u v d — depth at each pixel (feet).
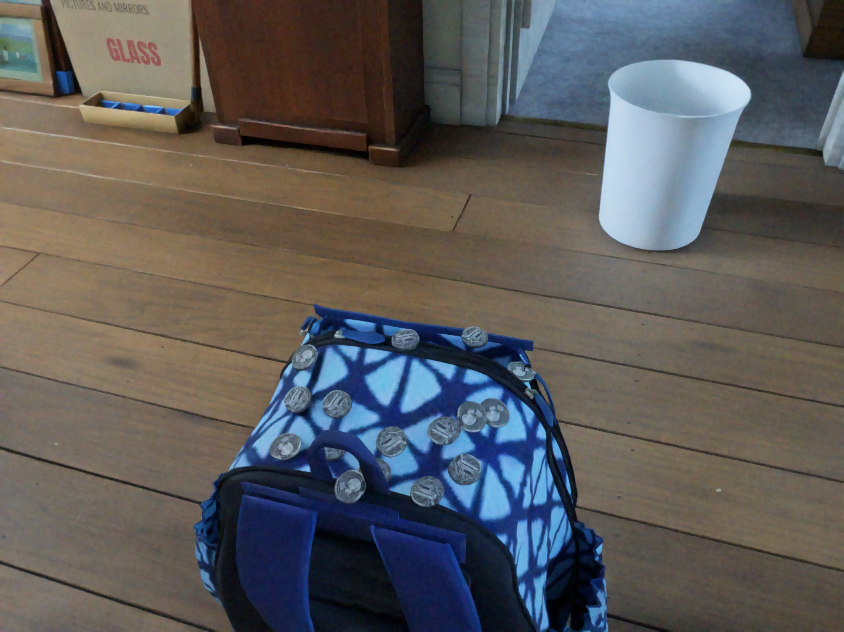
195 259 4.783
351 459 1.856
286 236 4.956
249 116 5.795
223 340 4.175
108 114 6.232
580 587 2.621
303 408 1.952
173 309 4.398
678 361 3.952
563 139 5.914
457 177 5.496
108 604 2.976
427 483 1.793
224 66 5.568
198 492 3.382
